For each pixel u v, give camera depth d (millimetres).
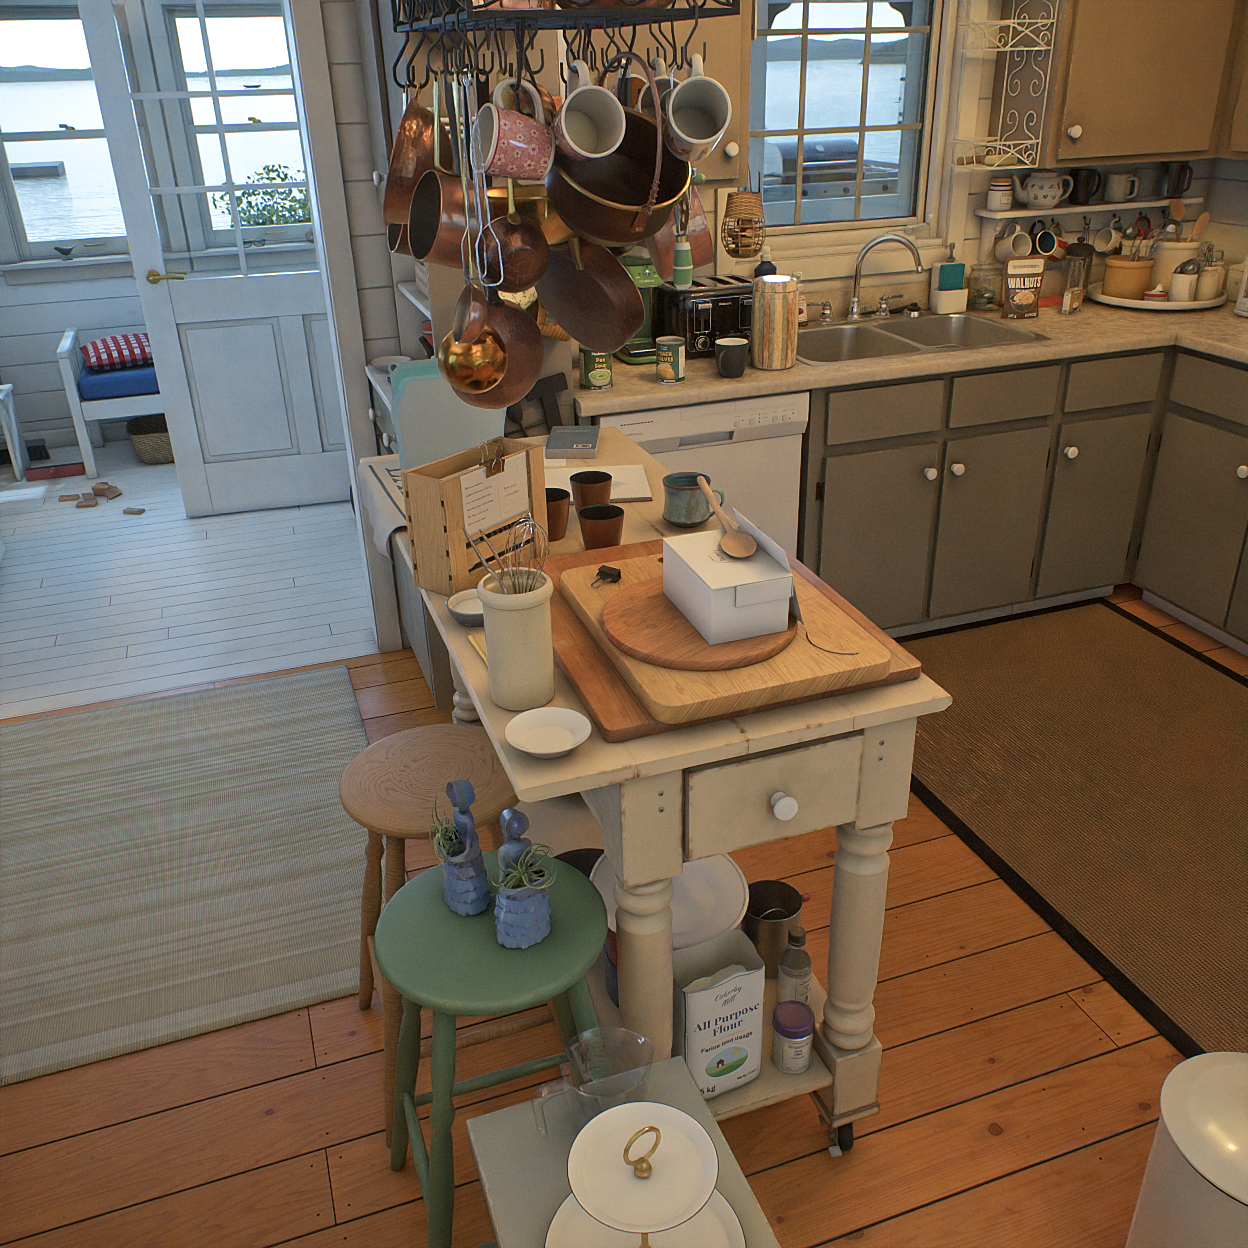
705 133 1534
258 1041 2182
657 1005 1617
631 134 1614
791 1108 2013
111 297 5541
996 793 2846
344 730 3192
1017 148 3365
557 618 1687
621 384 2985
